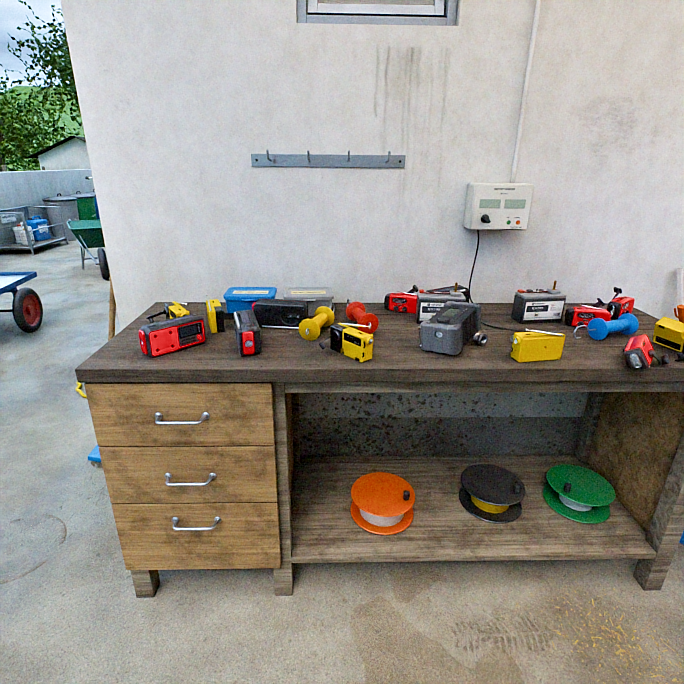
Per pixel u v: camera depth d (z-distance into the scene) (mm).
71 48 1361
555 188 1547
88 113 1428
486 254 1628
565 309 1626
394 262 1631
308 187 1527
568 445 1950
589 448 1861
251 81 1405
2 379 2913
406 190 1538
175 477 1267
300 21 1374
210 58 1379
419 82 1417
